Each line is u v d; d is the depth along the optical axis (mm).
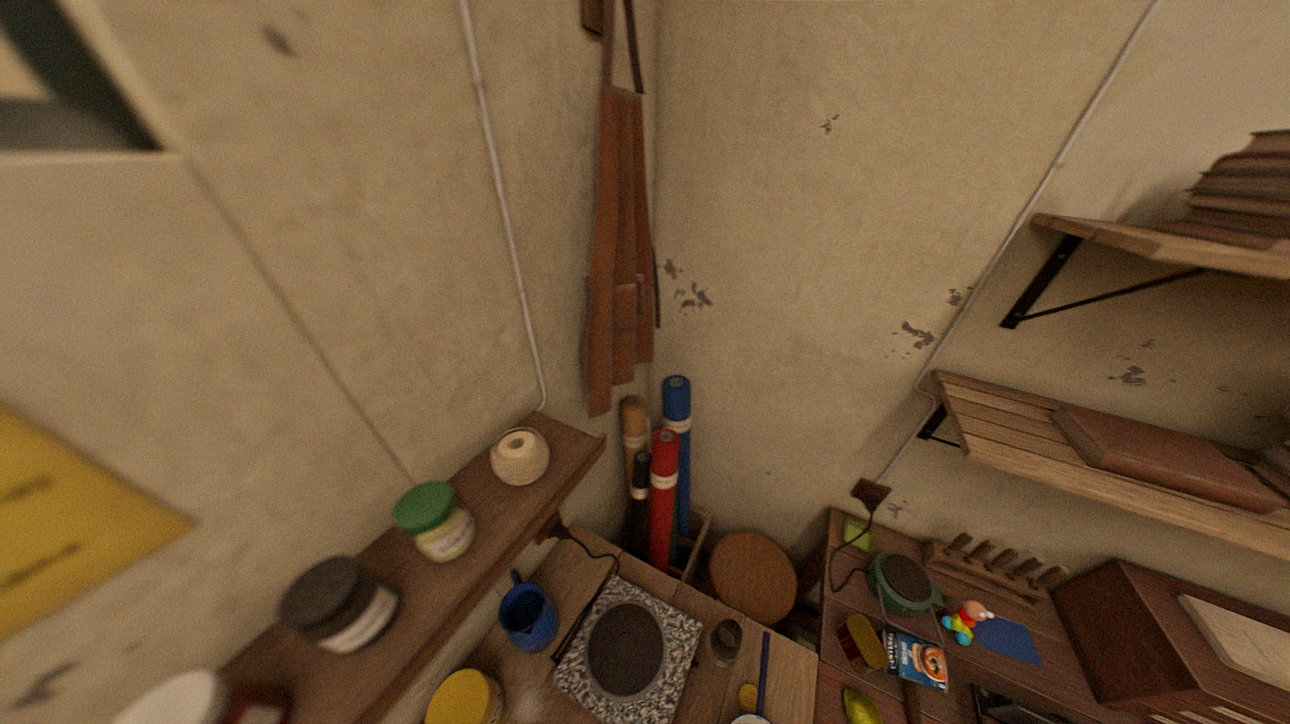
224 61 194
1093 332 538
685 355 999
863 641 680
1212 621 575
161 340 206
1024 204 498
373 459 365
